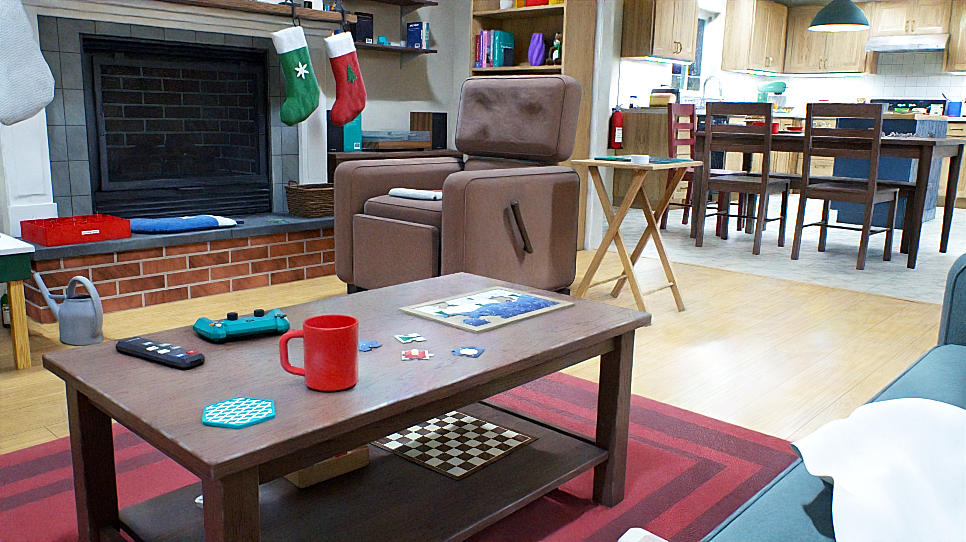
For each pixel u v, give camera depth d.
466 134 3.714
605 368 1.614
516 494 1.437
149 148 3.699
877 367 2.668
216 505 0.939
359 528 1.307
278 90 3.926
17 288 2.400
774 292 3.787
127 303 3.165
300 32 3.695
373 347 1.326
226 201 3.819
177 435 0.955
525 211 3.111
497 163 3.610
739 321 3.229
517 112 3.508
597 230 4.868
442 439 1.664
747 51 8.248
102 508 1.290
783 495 0.814
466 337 1.400
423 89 5.275
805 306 3.517
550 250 3.276
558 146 3.380
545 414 2.160
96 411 1.258
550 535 1.540
